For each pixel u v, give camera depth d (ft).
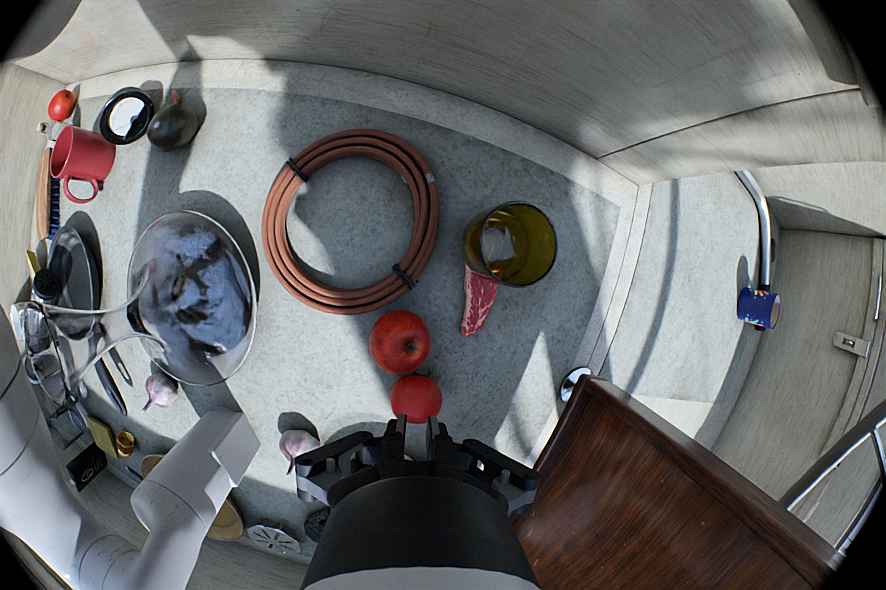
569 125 0.917
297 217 0.995
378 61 0.834
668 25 0.285
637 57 0.433
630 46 0.411
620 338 1.255
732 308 1.385
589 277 1.173
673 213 1.177
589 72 0.582
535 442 1.304
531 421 1.273
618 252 1.175
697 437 1.602
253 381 1.085
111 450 1.008
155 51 0.606
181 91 0.794
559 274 1.152
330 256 1.037
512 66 0.694
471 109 0.994
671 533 0.371
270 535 1.160
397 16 0.569
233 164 0.918
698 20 0.220
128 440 1.030
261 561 1.228
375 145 0.924
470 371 1.182
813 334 0.950
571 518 0.711
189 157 0.876
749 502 0.214
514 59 0.656
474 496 0.268
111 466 1.065
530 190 1.075
